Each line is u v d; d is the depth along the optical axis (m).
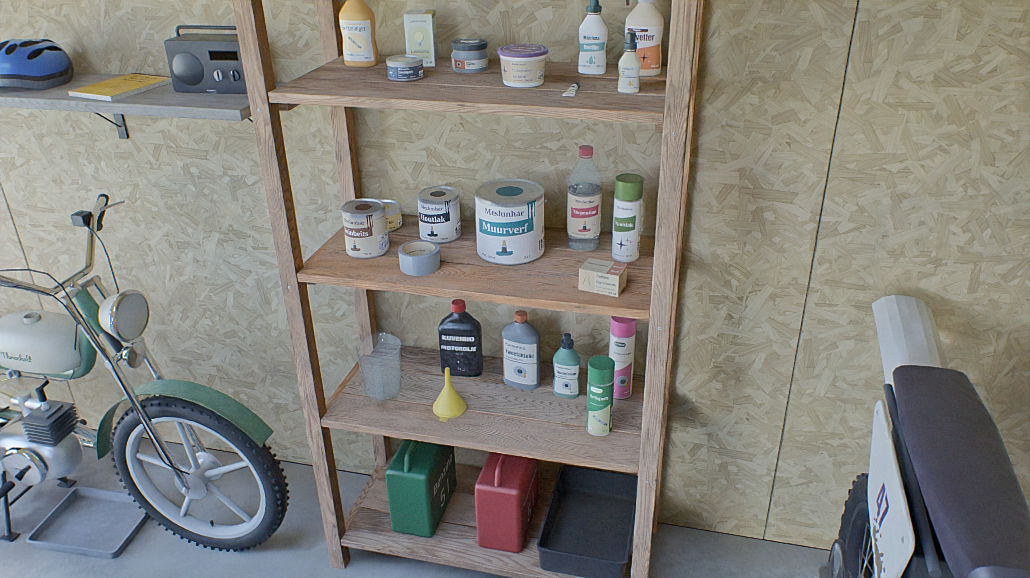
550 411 2.116
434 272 1.890
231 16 2.066
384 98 1.636
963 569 1.136
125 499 2.621
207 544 2.421
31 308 2.749
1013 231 1.841
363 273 1.892
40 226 2.564
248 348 2.589
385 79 1.777
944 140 1.787
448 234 2.022
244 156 2.254
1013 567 1.099
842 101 1.801
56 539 2.477
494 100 1.608
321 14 1.952
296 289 1.915
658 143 1.948
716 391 2.235
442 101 1.608
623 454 1.960
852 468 2.244
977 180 1.809
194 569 2.368
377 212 1.920
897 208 1.882
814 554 2.383
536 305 1.775
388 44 1.998
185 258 2.478
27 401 2.428
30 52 2.052
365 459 2.693
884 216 1.898
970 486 1.277
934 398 1.492
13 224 2.589
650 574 2.327
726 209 1.984
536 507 2.407
